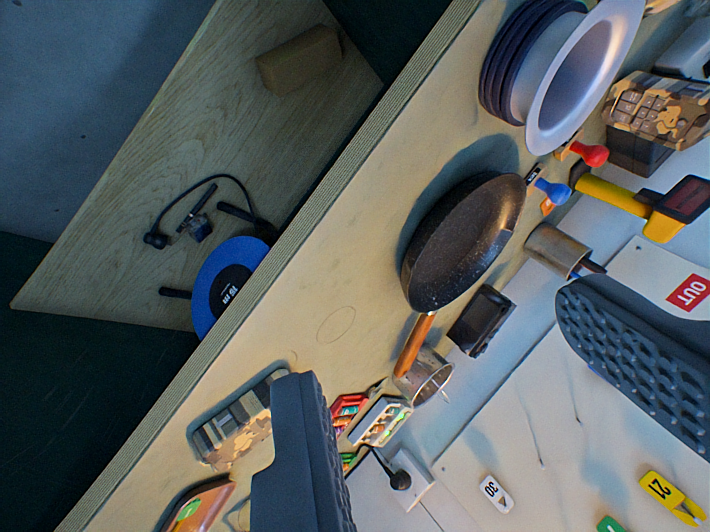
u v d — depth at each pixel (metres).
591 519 0.763
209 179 1.002
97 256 0.950
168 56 1.113
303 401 0.094
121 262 0.994
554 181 0.754
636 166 0.801
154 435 0.463
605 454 0.771
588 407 0.798
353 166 0.420
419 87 0.406
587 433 0.790
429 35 0.413
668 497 0.715
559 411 0.818
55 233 1.194
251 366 0.496
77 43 0.996
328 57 0.948
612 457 0.766
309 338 0.541
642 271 0.808
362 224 0.472
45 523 0.633
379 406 0.821
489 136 0.533
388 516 0.937
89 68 1.031
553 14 0.408
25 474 0.666
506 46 0.426
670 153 0.801
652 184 0.847
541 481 0.806
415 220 0.538
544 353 0.853
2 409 0.725
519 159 0.621
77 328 0.974
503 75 0.431
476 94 0.467
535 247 0.825
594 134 0.743
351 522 0.082
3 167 1.047
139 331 1.109
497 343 0.912
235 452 0.521
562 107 0.487
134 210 0.941
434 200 0.539
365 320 0.609
